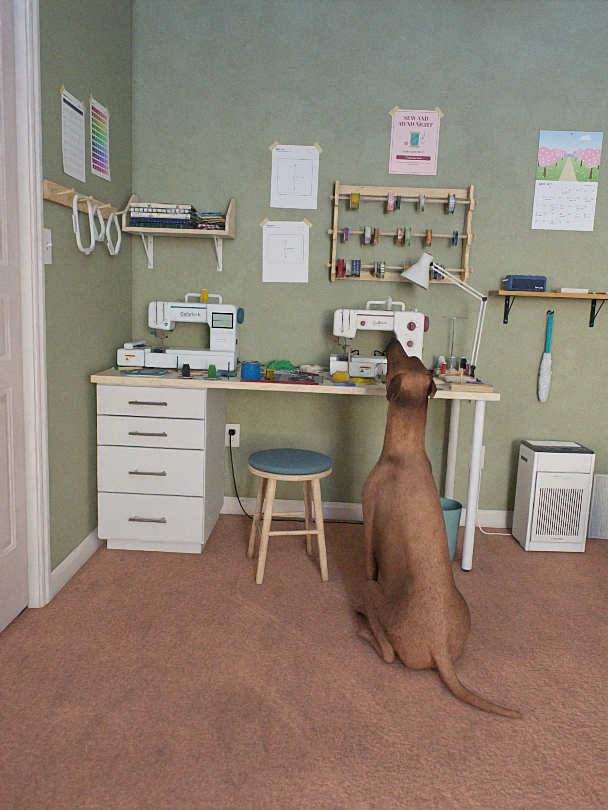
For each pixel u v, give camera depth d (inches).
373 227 122.24
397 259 122.97
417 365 83.51
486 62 117.09
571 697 74.48
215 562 107.56
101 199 106.94
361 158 120.43
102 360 110.95
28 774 59.45
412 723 68.79
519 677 78.04
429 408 127.08
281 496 130.94
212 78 119.28
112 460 106.41
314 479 101.03
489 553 116.18
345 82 118.51
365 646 83.57
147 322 126.59
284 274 124.15
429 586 76.80
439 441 128.00
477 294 113.60
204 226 117.34
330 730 67.15
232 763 61.89
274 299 124.99
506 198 120.54
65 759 61.52
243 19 117.53
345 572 105.72
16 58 79.01
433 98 118.36
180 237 123.87
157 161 121.89
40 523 88.46
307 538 111.34
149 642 82.44
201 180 122.12
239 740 65.10
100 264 107.86
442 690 74.82
